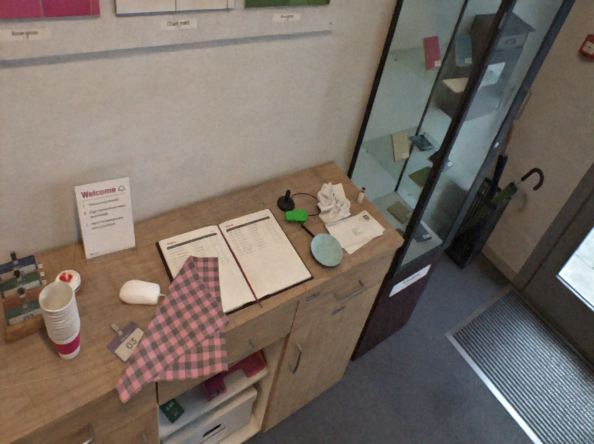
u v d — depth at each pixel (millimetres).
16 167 1053
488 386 2401
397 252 1807
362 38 1550
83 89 1048
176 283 1222
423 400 2258
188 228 1404
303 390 1880
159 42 1081
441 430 2165
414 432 2128
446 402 2279
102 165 1197
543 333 2760
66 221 1226
